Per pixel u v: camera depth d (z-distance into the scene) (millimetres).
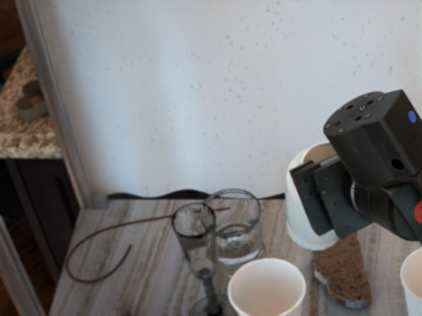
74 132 1143
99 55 1072
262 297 1042
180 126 1170
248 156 1188
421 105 1155
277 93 1133
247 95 1121
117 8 1032
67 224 1424
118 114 1137
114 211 1219
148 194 1238
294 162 934
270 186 1234
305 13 1051
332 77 1116
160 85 1123
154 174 1216
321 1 1038
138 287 1115
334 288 1104
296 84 1125
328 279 1109
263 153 1191
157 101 1140
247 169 1203
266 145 1184
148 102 1137
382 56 1084
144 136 1168
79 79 1104
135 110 1136
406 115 685
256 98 1128
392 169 688
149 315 1080
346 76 1110
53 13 1032
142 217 1211
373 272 1140
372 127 669
